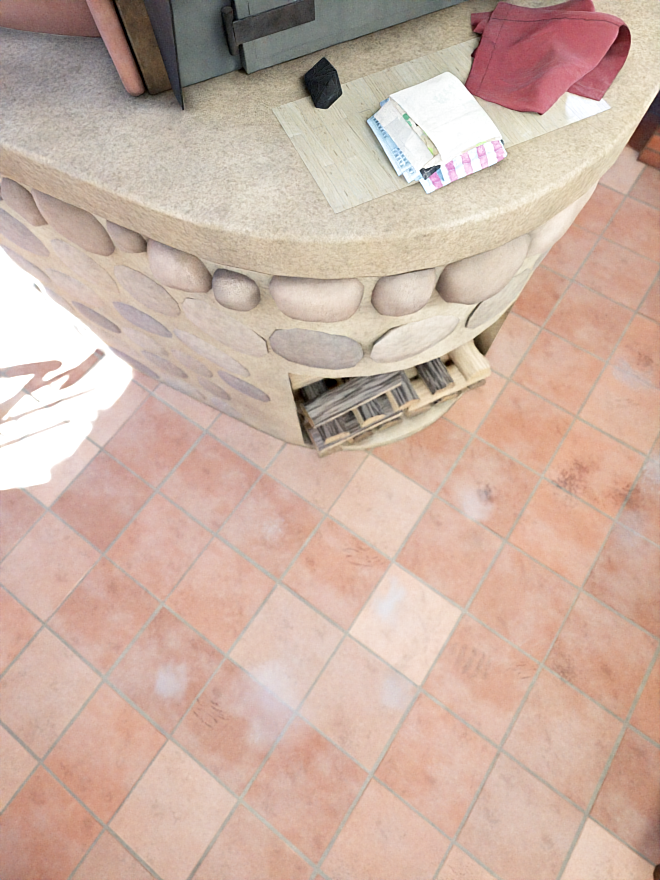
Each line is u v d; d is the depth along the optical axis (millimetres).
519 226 793
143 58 780
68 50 883
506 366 1884
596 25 802
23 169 844
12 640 1585
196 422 1838
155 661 1553
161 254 885
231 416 1828
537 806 1394
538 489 1714
